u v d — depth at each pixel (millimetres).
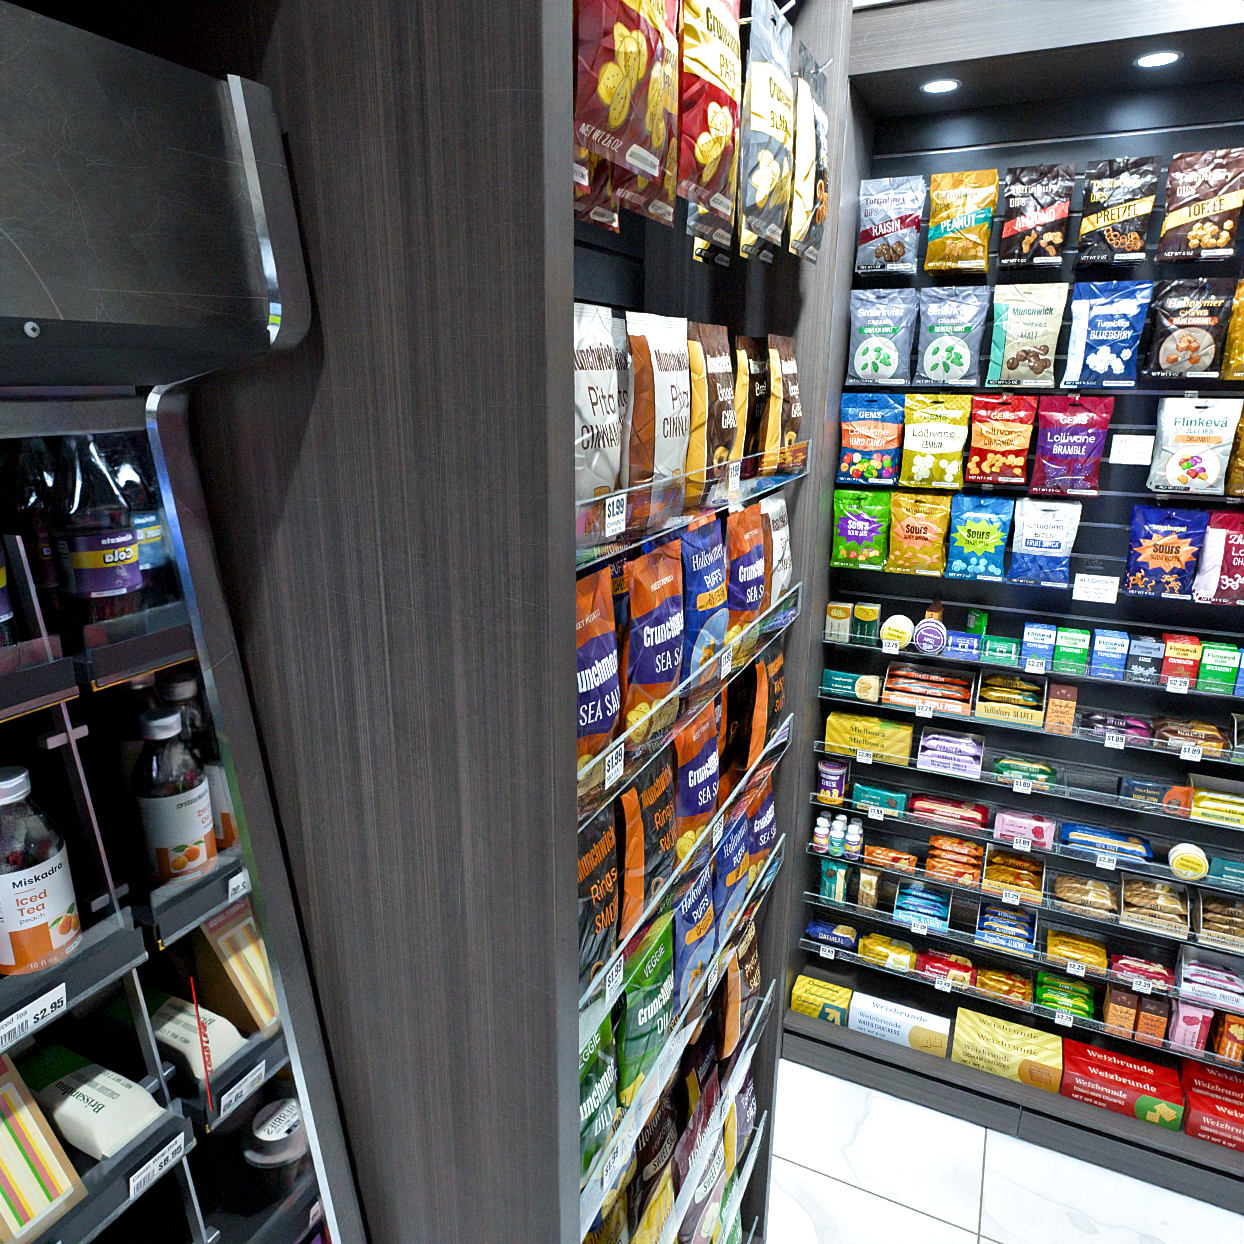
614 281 1287
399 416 633
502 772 673
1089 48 1576
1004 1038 2200
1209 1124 1984
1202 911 2036
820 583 2092
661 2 643
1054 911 2282
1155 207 1839
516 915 703
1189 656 1857
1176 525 1799
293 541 709
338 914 800
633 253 1334
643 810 925
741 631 1154
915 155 1997
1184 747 1892
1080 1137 2073
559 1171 756
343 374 645
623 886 928
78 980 776
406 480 644
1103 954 2131
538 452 590
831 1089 2294
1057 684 2020
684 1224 1362
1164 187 1815
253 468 709
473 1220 824
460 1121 796
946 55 1648
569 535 628
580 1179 873
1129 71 1693
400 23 557
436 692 682
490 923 718
